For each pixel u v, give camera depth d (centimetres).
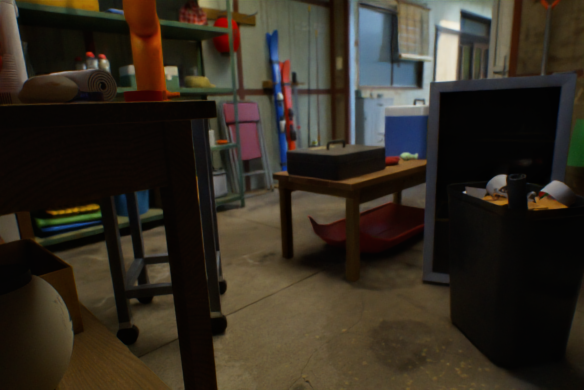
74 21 234.6
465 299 130.5
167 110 56.6
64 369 85.0
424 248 170.8
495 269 112.8
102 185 55.5
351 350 129.1
